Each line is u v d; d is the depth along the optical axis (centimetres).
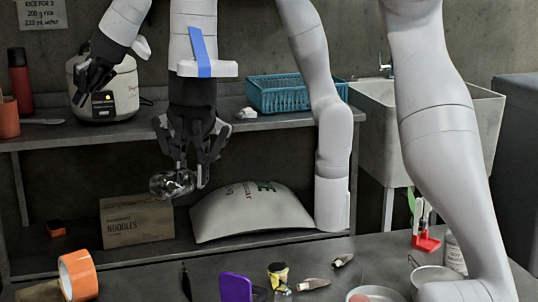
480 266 59.7
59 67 238.5
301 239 235.9
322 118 135.8
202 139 82.7
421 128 62.5
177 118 82.4
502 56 291.8
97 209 260.8
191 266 129.5
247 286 98.5
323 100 140.1
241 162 272.1
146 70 247.9
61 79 240.2
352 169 232.2
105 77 119.0
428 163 61.5
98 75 116.2
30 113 226.1
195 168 267.0
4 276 208.0
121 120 216.8
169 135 86.3
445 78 64.4
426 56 68.6
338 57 269.0
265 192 242.0
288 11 129.4
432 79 64.4
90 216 260.9
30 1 228.0
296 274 125.3
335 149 138.2
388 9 73.5
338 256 128.5
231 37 253.1
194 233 237.8
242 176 274.4
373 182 294.5
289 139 275.0
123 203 235.5
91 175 255.4
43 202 253.6
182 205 270.9
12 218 252.1
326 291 118.7
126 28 111.7
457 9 277.5
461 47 284.2
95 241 234.9
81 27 236.1
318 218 145.9
